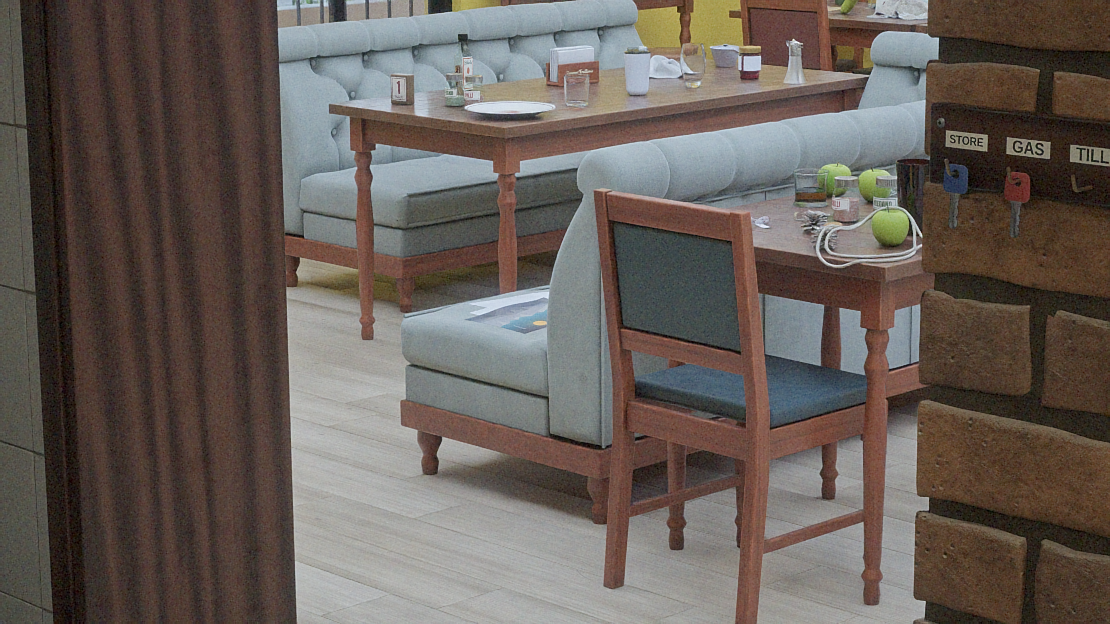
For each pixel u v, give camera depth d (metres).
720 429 5.066
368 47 8.616
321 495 6.045
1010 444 1.956
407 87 7.518
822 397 5.117
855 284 5.098
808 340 6.186
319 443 6.523
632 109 7.390
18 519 3.072
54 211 2.879
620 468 5.280
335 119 8.452
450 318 6.092
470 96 7.412
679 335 5.086
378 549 5.615
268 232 3.080
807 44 9.820
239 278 3.059
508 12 9.087
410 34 8.745
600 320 5.648
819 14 9.722
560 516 5.856
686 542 5.648
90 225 2.892
